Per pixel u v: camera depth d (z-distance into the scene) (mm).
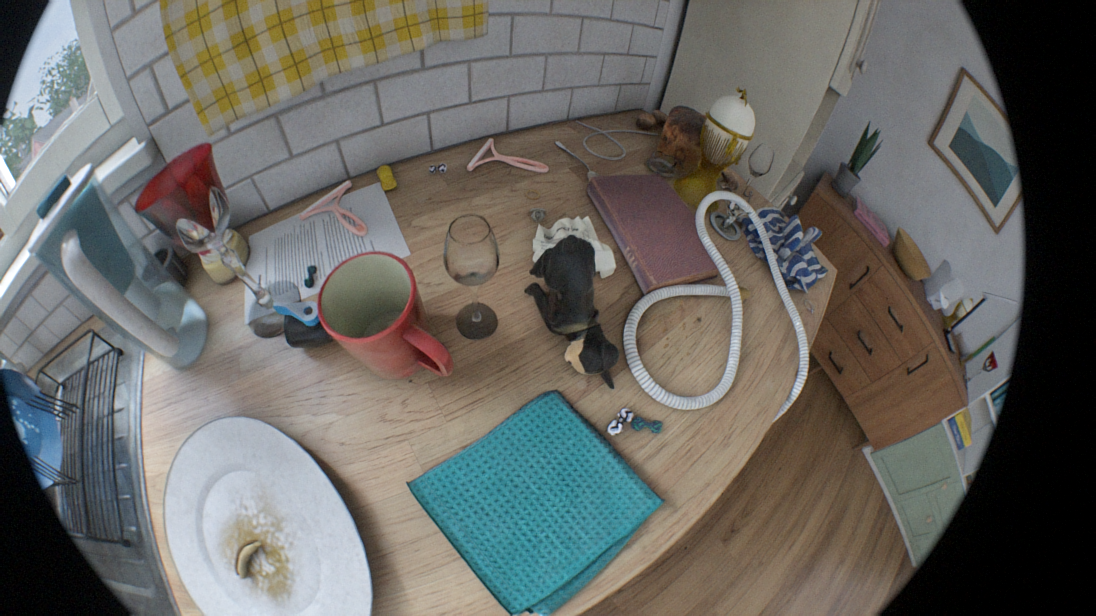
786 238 379
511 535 170
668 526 170
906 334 467
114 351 183
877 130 557
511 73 466
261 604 81
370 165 456
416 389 257
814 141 710
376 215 401
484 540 166
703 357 280
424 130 466
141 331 130
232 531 124
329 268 339
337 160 417
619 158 518
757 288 341
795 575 378
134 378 185
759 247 377
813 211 858
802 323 274
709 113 364
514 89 493
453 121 482
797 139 410
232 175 322
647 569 616
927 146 362
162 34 136
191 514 112
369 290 266
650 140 586
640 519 171
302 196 421
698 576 548
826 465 703
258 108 243
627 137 583
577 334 268
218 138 276
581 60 508
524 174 472
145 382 191
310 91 321
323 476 177
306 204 416
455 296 325
